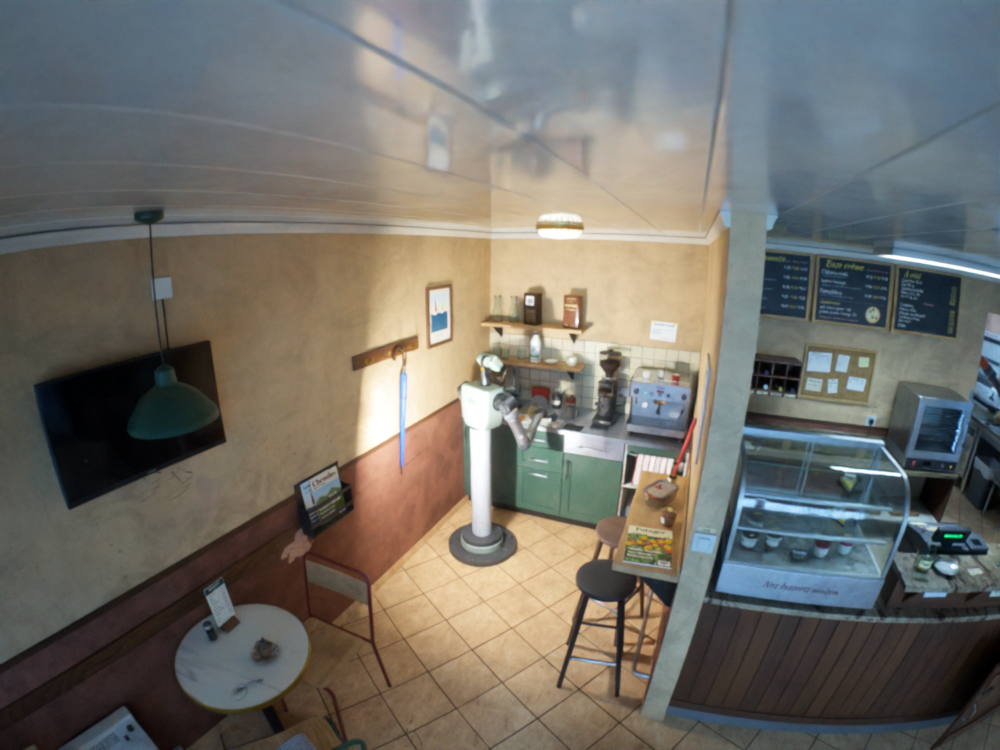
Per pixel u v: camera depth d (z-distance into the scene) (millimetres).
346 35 261
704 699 1769
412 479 3181
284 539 2061
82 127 303
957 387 2564
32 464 955
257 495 1915
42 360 991
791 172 629
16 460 897
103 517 1207
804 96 315
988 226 639
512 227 2953
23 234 847
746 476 1546
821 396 3082
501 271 3976
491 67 333
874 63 216
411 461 3149
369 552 2760
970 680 1126
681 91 361
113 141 377
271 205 1219
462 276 3557
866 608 1362
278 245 1900
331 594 2424
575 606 2752
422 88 380
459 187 1067
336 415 2400
